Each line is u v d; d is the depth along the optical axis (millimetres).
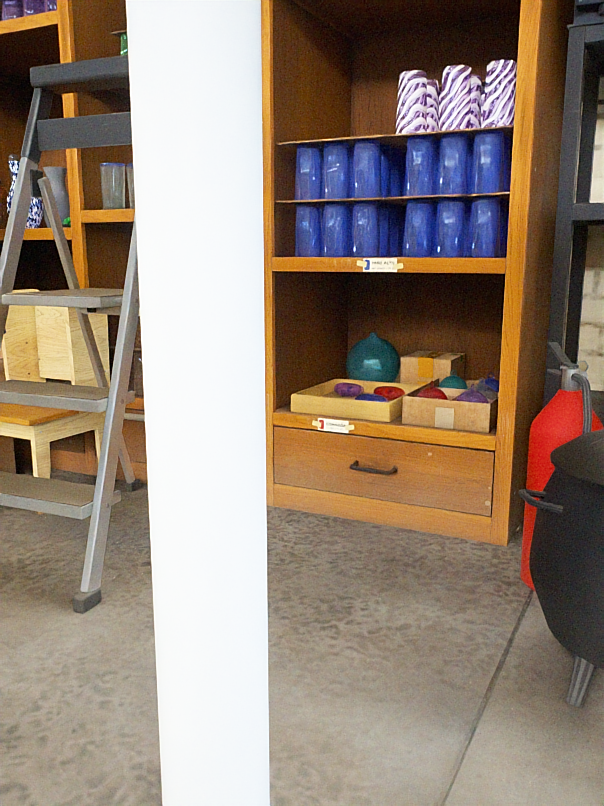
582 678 1174
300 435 2048
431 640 1393
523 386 1839
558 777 1028
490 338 2321
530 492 1207
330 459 2019
